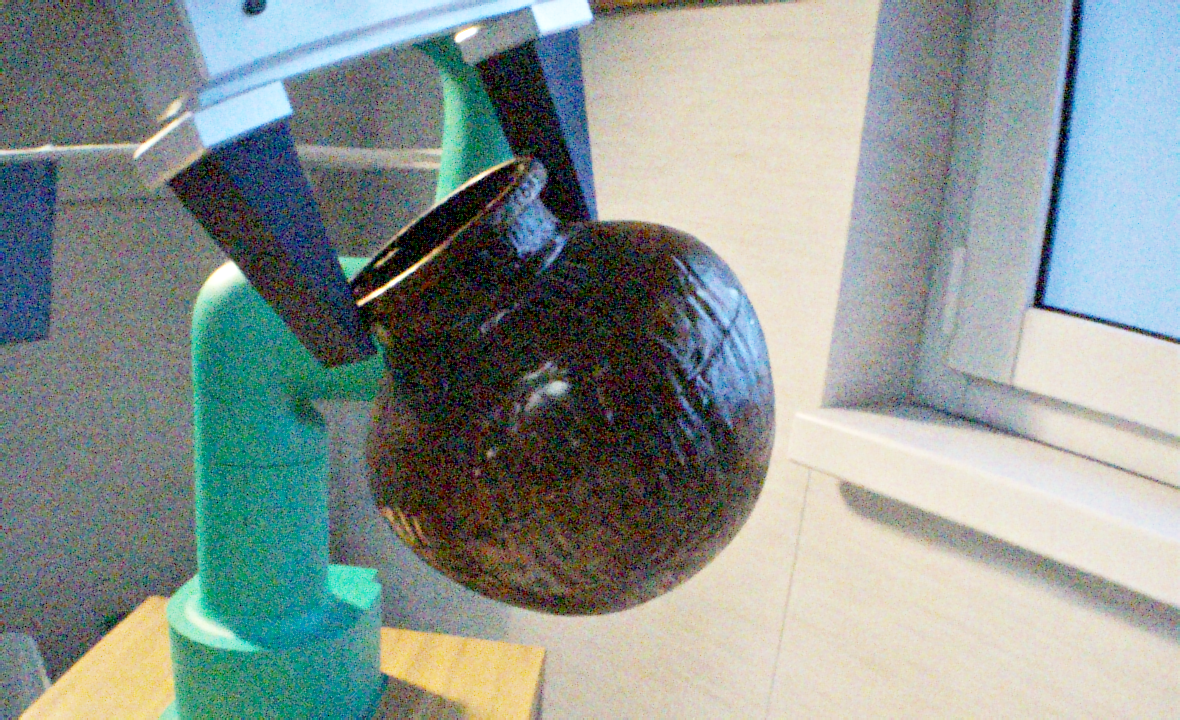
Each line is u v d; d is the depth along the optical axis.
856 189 0.769
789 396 0.853
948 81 0.805
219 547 0.510
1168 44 0.664
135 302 1.184
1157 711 0.650
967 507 0.699
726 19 0.828
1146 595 0.610
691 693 1.002
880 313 0.845
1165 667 0.642
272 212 0.217
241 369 0.475
